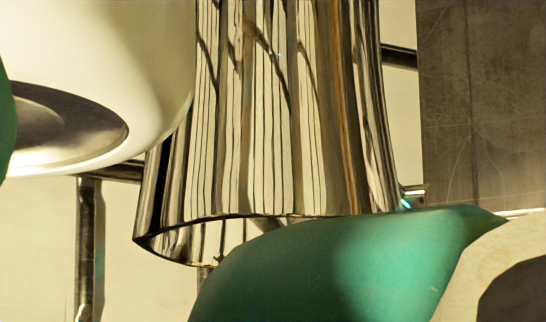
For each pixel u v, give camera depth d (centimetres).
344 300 10.2
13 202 159.6
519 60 75.6
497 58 76.1
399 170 190.4
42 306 158.6
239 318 10.7
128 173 164.4
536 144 74.2
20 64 17.2
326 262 10.5
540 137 74.2
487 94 75.8
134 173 164.8
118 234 165.7
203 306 11.2
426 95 77.0
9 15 16.9
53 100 18.9
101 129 20.2
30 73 17.5
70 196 163.6
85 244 160.6
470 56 76.7
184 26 19.3
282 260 10.9
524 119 74.7
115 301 163.6
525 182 73.9
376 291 10.0
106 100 18.5
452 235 10.3
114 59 17.8
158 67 18.5
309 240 11.0
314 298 10.4
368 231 10.7
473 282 9.9
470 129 75.7
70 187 163.8
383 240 10.4
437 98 76.7
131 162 168.9
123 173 164.1
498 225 10.7
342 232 10.9
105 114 19.5
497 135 75.0
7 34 16.9
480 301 9.6
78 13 17.3
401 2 197.5
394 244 10.3
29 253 159.2
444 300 9.9
